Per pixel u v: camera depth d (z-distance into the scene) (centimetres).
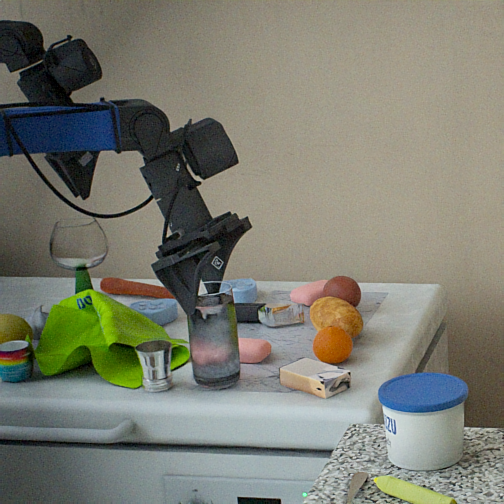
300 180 233.0
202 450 178.7
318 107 228.3
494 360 237.5
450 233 231.4
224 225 173.9
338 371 178.8
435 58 222.3
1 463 183.8
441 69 222.7
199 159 173.0
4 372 185.3
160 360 179.3
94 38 231.1
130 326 195.6
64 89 206.1
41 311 202.1
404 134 227.3
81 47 202.0
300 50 225.7
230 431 175.5
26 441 183.7
